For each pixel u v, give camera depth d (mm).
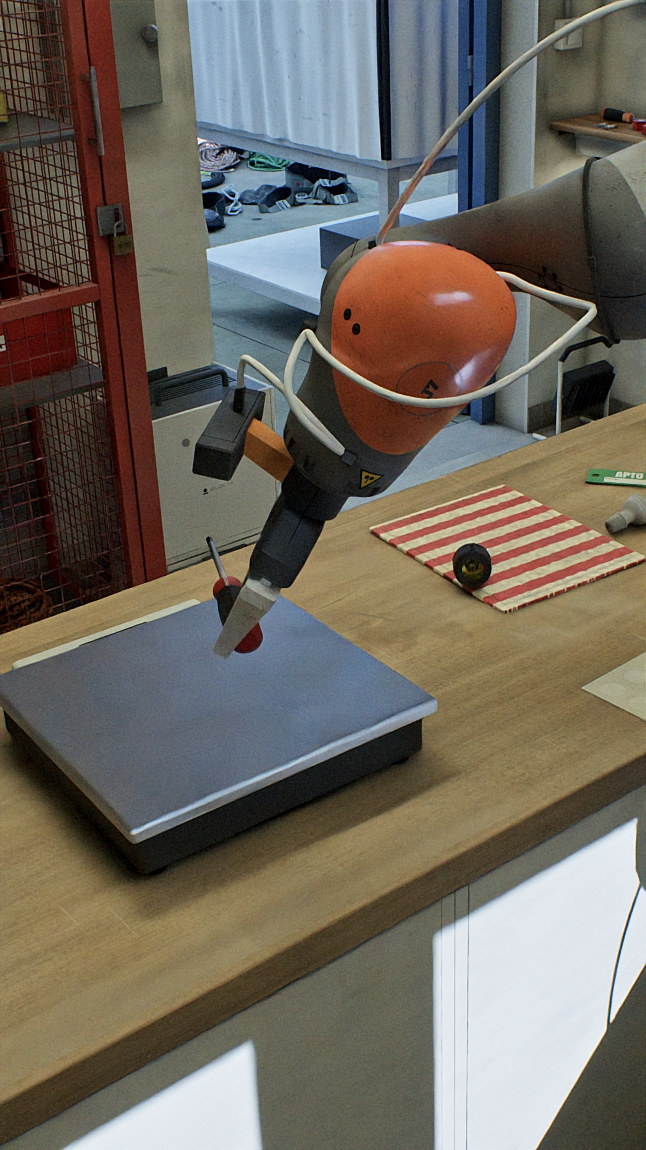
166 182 3354
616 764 1327
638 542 1728
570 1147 1528
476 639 1540
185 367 3567
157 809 1182
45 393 2803
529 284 1034
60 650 1476
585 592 1623
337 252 5173
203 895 1188
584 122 3990
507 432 4424
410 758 1349
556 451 1986
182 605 1551
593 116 4063
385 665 1370
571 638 1534
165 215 3383
